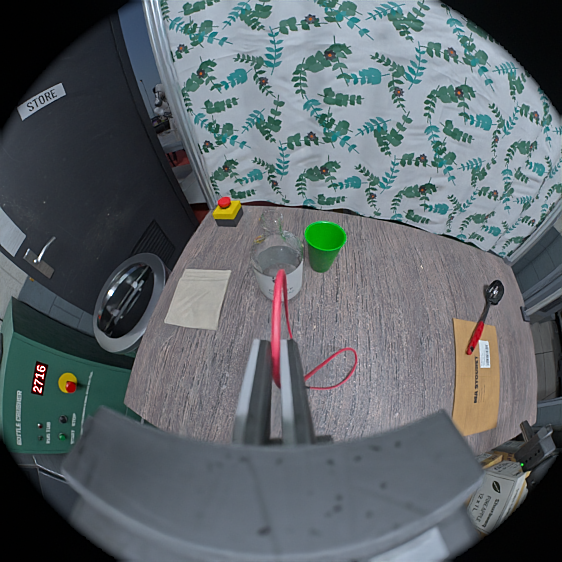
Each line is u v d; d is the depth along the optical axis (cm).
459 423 20.1
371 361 31.1
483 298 34.2
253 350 7.8
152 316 38.5
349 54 15.0
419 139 26.7
